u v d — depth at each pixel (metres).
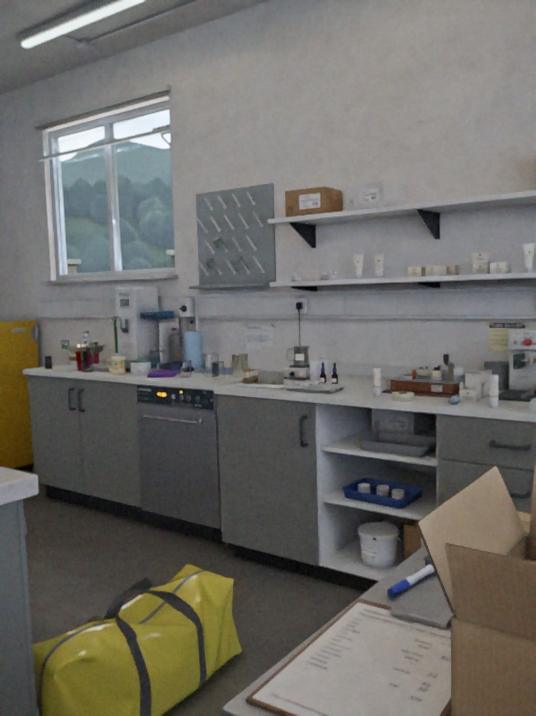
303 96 3.710
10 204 5.440
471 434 2.566
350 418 3.250
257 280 3.997
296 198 3.492
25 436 5.230
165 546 3.628
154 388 3.713
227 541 3.377
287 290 3.901
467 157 3.205
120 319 4.298
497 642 0.699
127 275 4.763
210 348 4.302
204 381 3.565
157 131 4.327
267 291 3.988
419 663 0.899
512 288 3.096
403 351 3.502
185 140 4.255
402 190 3.289
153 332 4.423
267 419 3.149
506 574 0.658
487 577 0.673
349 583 3.060
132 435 3.876
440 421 2.636
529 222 3.066
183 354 4.142
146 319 4.368
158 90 4.277
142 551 3.567
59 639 2.014
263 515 3.221
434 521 0.772
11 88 5.227
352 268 3.633
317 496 3.046
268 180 3.905
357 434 3.259
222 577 2.455
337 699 0.826
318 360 3.348
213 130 4.112
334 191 3.493
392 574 1.192
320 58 3.623
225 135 4.061
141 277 4.473
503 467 2.509
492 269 2.933
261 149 3.913
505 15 3.040
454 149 3.238
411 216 3.403
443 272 3.107
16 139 5.307
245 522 3.293
